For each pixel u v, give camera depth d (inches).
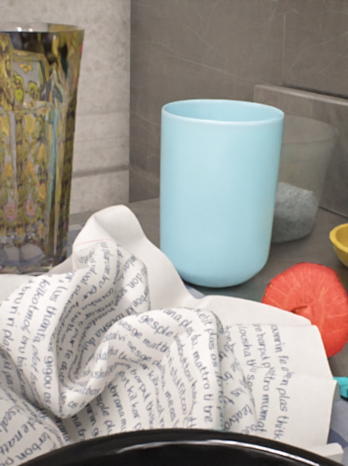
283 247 17.64
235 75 24.45
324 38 20.67
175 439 4.58
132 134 31.41
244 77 24.06
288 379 9.32
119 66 30.12
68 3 27.65
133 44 29.81
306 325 10.82
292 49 21.86
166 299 12.17
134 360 8.63
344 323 11.84
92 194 31.57
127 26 29.68
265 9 22.52
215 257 14.18
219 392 7.61
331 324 11.91
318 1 20.58
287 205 18.56
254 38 23.24
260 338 10.75
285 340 10.63
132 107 30.94
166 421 8.09
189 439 4.59
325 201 20.71
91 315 9.13
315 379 9.18
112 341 8.53
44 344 8.13
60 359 8.68
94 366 8.43
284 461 4.47
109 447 4.48
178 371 8.11
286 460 4.47
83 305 8.78
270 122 13.38
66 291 8.34
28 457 7.66
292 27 21.67
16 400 8.66
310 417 8.99
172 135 13.67
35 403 9.45
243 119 15.52
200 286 15.15
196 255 14.26
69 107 13.66
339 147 19.81
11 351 8.46
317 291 11.97
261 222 14.26
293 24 21.61
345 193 19.97
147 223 19.01
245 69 23.93
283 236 17.80
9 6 26.22
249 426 8.30
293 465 4.45
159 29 27.90
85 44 28.74
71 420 9.40
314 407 9.01
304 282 12.03
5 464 7.51
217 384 7.64
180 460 4.60
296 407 9.12
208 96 26.02
